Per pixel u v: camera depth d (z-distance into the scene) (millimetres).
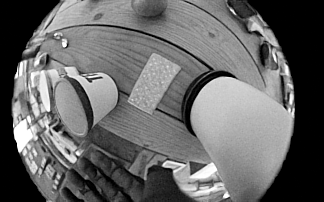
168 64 151
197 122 127
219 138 71
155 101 184
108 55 154
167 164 1469
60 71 114
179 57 147
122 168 56
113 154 1512
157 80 166
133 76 171
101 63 162
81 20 98
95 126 1246
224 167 53
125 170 56
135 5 68
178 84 169
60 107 92
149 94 179
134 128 225
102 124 234
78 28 111
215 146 76
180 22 112
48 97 87
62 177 547
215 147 76
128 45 144
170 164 1467
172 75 159
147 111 196
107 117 220
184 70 156
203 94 125
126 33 132
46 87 79
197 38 124
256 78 123
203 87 135
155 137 232
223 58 131
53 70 95
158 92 176
